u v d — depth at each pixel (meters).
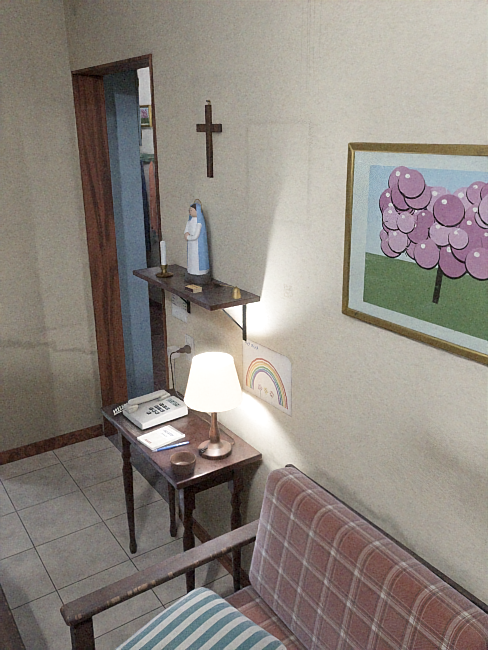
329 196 1.665
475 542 1.459
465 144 1.260
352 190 1.555
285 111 1.757
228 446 2.182
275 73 1.764
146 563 2.675
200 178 2.231
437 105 1.325
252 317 2.107
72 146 3.236
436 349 1.449
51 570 2.640
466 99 1.264
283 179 1.821
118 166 3.728
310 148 1.695
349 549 1.562
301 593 1.706
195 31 2.079
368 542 1.550
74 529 2.904
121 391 3.738
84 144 3.224
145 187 5.981
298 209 1.788
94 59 2.847
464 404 1.410
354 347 1.692
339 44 1.534
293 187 1.789
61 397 3.571
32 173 3.157
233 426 2.366
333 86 1.577
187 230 2.196
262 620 1.838
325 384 1.832
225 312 2.091
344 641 1.567
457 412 1.431
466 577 1.504
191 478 2.023
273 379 2.063
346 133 1.568
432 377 1.475
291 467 1.903
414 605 1.391
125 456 2.571
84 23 2.866
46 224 3.263
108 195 3.369
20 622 2.369
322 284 1.758
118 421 2.417
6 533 2.882
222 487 2.544
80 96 3.150
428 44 1.317
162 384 4.525
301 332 1.885
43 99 3.096
